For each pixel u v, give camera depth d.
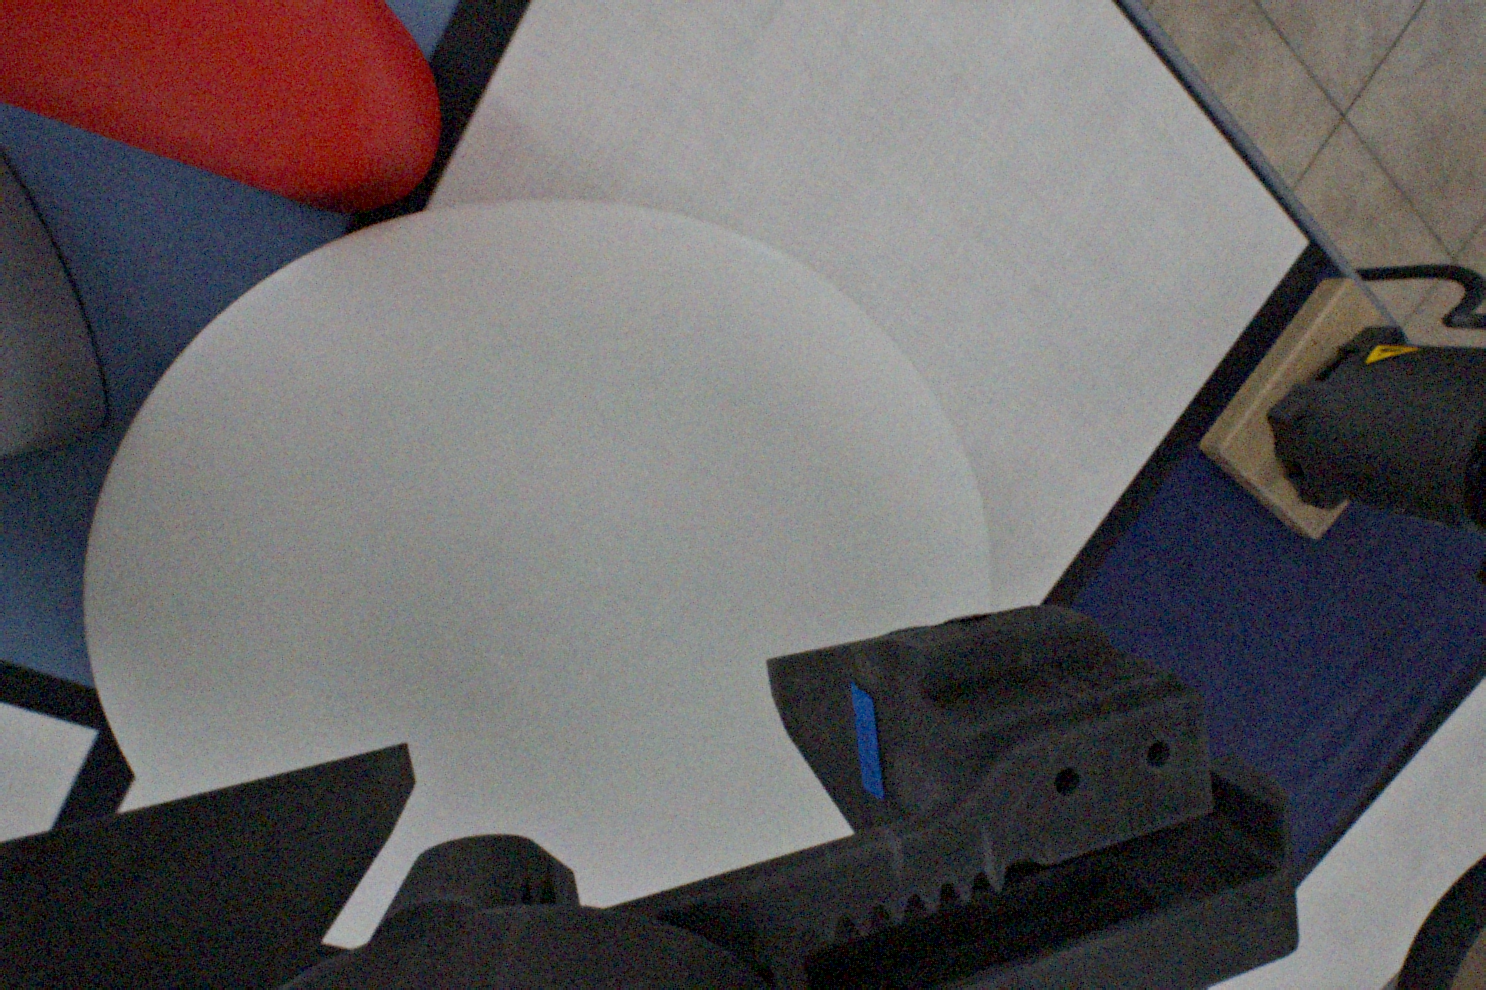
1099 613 0.265
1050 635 0.079
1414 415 0.197
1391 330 0.225
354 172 0.135
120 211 0.153
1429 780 0.360
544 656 0.205
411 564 0.184
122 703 0.161
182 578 0.156
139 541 0.150
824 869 0.060
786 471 0.197
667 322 0.165
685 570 0.206
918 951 0.066
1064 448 0.235
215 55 0.084
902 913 0.062
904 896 0.062
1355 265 1.181
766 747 0.231
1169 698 0.068
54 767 0.189
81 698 0.185
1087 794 0.066
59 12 0.065
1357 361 0.221
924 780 0.079
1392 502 0.212
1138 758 0.067
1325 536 0.281
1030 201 0.203
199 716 0.168
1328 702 0.317
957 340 0.213
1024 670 0.078
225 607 0.163
